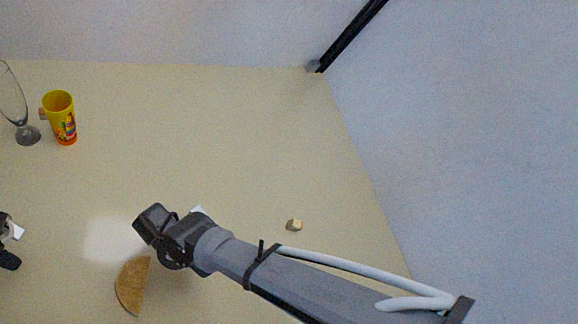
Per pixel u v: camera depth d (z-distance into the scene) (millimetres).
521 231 386
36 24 674
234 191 602
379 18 604
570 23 348
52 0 620
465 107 451
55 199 587
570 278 344
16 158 631
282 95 729
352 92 669
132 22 664
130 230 559
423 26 516
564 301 348
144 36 698
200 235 252
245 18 649
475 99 439
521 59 390
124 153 641
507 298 398
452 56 471
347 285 156
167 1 617
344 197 599
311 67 751
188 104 710
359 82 651
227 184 609
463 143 453
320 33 681
